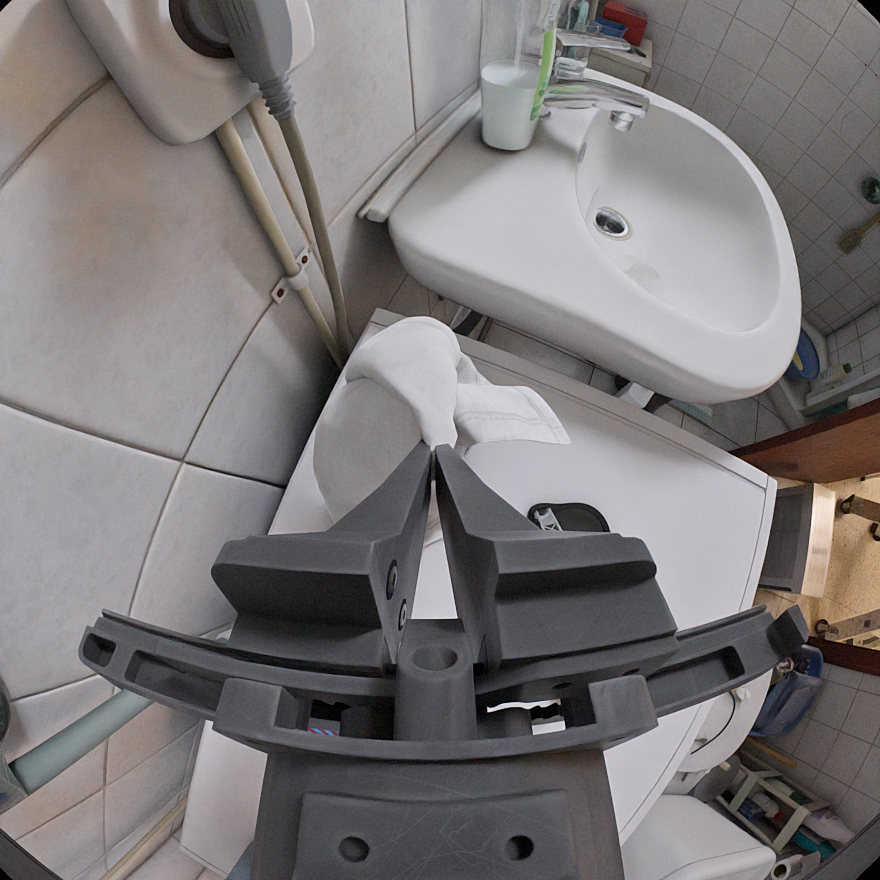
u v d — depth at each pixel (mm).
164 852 165
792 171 618
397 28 127
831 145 413
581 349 234
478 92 264
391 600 67
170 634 57
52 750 57
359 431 142
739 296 270
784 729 558
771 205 244
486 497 86
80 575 108
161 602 175
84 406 96
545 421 143
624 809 157
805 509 762
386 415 134
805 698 509
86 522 109
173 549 178
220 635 243
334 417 151
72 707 96
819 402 863
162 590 175
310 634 55
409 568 87
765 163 674
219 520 220
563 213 227
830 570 914
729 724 486
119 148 61
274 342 208
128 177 71
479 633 65
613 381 1143
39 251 55
